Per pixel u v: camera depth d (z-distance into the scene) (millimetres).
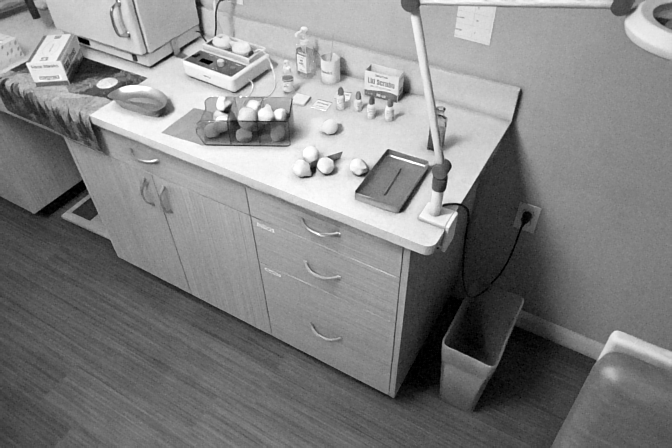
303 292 1686
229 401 1928
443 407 1900
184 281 2100
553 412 1881
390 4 1562
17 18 2124
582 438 830
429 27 1544
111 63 1854
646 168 1477
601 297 1840
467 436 1825
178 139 1534
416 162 1431
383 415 1882
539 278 1930
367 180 1383
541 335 2094
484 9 1430
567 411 1883
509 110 1554
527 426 1847
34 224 2588
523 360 2027
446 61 1584
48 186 2508
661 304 1732
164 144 1518
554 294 1941
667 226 1553
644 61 1313
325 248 1477
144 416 1893
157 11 1749
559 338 2053
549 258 1849
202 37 1921
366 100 1663
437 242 1242
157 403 1927
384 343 1629
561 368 2001
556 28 1369
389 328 1563
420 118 1590
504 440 1814
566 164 1594
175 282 2152
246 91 1711
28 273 2369
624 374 758
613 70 1362
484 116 1592
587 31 1337
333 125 1511
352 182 1389
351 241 1398
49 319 2193
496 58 1500
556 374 1984
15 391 1969
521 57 1462
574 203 1663
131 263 2264
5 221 2606
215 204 1626
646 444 774
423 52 1029
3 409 1920
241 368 2021
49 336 2135
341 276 1522
